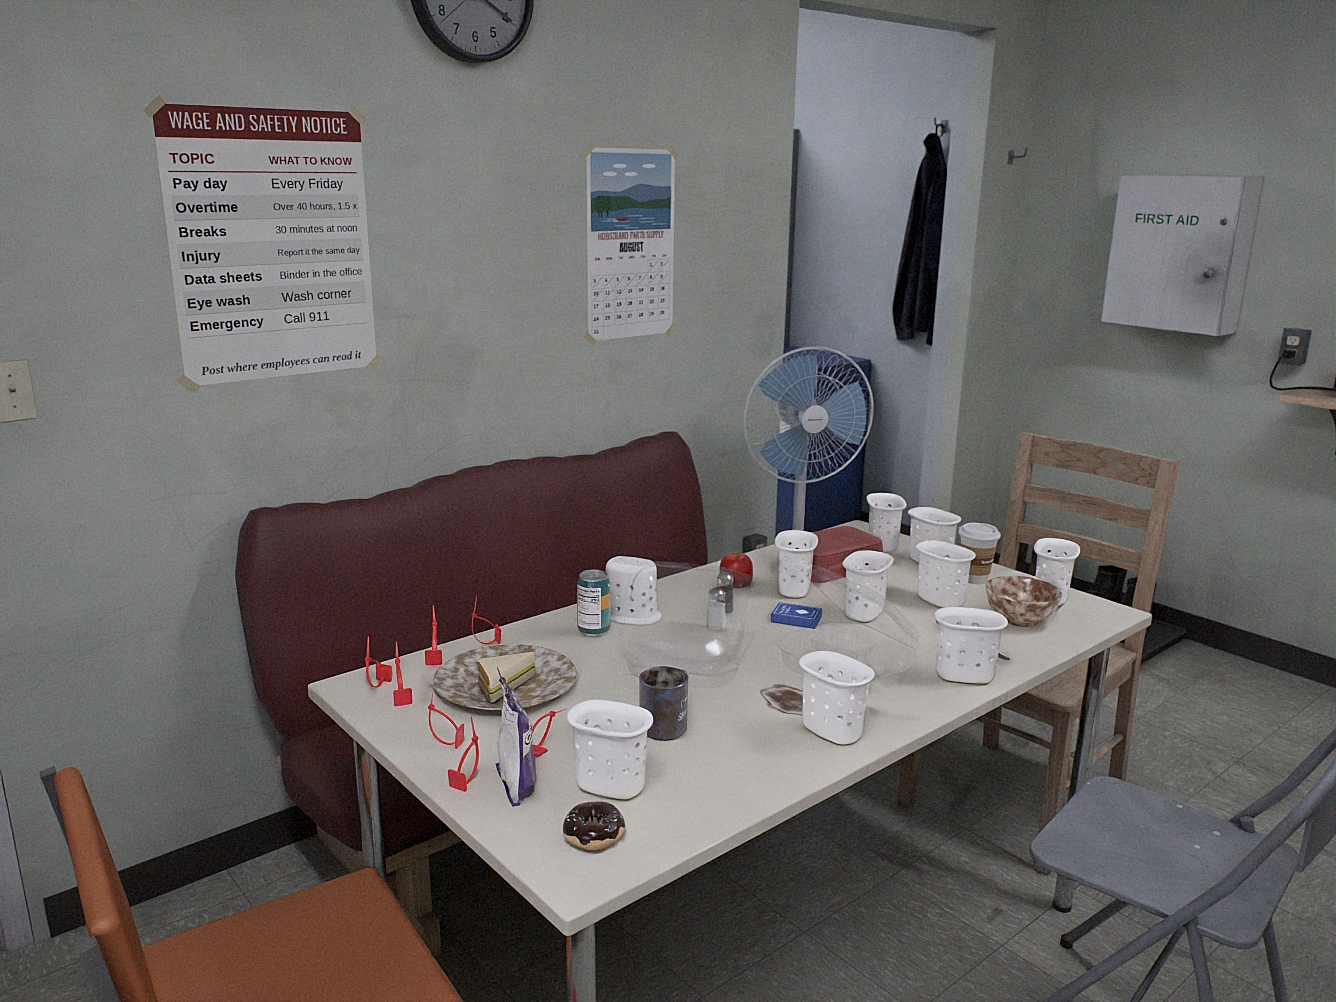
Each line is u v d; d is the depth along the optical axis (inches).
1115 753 111.23
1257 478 141.05
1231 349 140.58
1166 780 116.69
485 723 68.91
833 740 66.53
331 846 102.25
